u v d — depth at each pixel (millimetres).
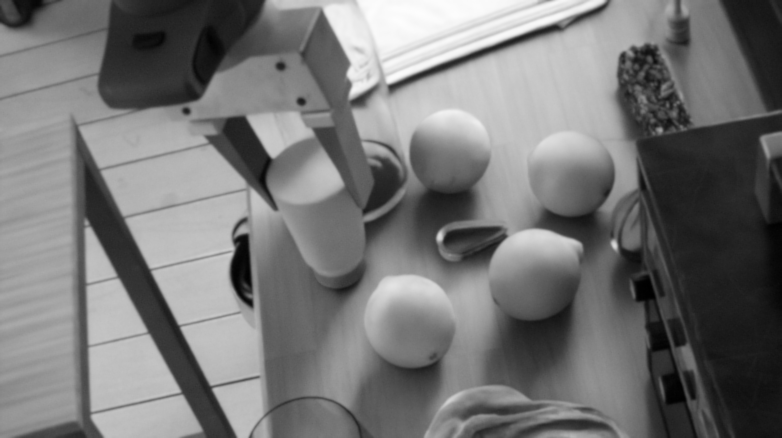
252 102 803
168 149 2369
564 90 1056
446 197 1008
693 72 1051
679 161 706
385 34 1103
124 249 1493
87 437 1157
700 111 1027
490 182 1011
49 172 1303
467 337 935
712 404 639
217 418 1796
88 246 2265
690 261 669
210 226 2253
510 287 894
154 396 2074
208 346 2114
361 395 920
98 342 2147
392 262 980
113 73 719
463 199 1005
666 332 750
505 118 1046
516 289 893
